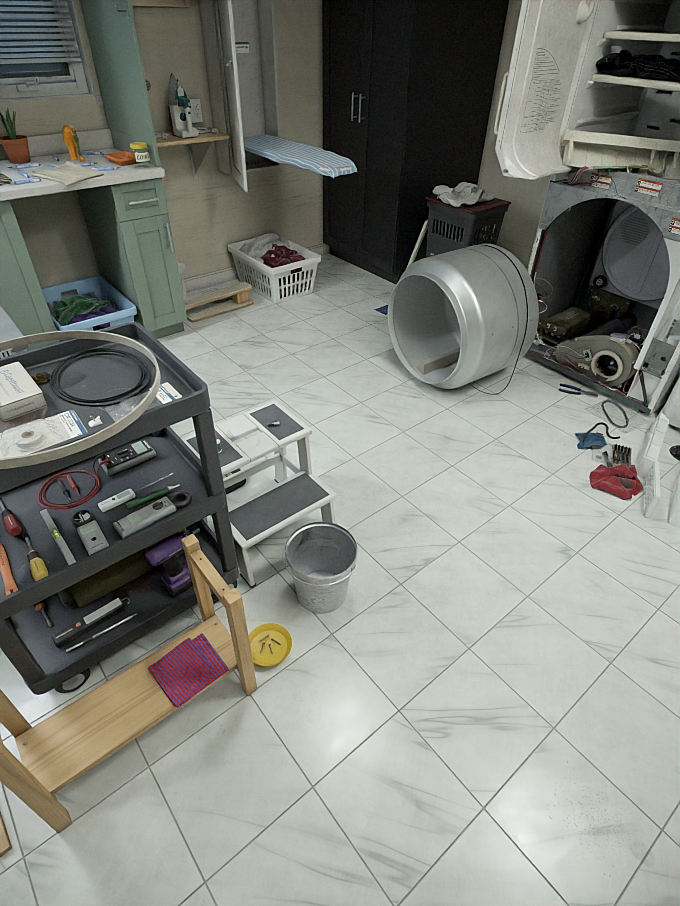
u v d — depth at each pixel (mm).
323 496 1848
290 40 3234
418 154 3305
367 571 1863
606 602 1784
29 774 1110
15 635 1243
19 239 2361
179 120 2893
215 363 2926
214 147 3272
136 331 1480
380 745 1423
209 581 1307
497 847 1255
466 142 3513
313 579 1564
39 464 1052
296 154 2870
